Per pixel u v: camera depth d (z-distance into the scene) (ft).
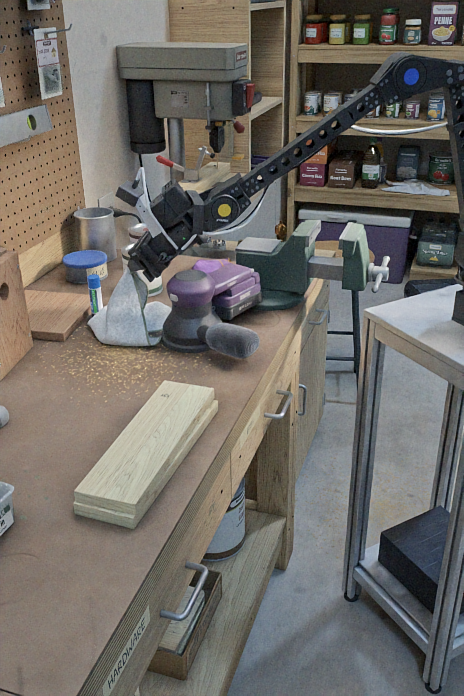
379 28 12.388
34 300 4.950
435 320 4.858
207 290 4.249
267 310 4.887
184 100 6.304
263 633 6.006
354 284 4.731
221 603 5.455
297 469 7.414
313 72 12.838
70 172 5.689
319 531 7.116
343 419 8.940
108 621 2.510
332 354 10.514
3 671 2.332
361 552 6.036
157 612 3.136
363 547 6.020
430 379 9.810
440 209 11.955
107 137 6.399
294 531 7.121
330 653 5.817
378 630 6.017
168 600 3.260
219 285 4.418
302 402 7.166
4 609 2.565
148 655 3.098
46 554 2.812
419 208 12.060
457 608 5.061
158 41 7.141
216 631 5.219
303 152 4.130
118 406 3.797
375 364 5.151
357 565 6.126
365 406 5.315
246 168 7.753
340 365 10.207
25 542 2.874
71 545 2.855
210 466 3.324
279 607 6.255
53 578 2.697
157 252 4.364
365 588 5.971
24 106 4.989
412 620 5.551
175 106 6.356
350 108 4.035
